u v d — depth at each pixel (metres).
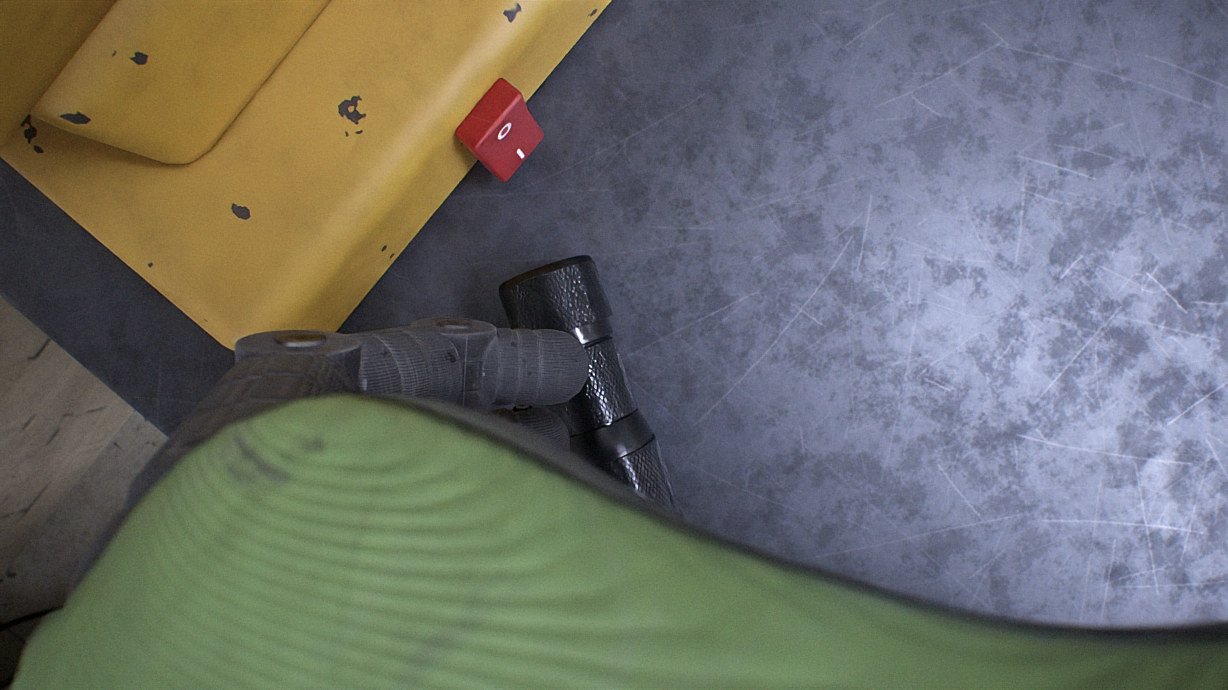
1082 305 0.174
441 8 0.130
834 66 0.170
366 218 0.136
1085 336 0.174
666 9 0.169
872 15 0.169
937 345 0.174
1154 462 0.176
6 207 0.172
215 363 0.175
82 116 0.098
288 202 0.133
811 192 0.172
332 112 0.132
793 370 0.175
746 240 0.173
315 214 0.133
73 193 0.133
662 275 0.173
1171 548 0.177
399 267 0.173
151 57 0.100
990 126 0.171
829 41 0.170
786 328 0.174
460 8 0.130
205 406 0.061
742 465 0.176
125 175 0.132
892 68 0.170
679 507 0.161
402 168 0.135
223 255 0.133
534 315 0.150
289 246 0.133
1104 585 0.178
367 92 0.131
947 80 0.170
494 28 0.131
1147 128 0.171
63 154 0.132
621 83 0.170
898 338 0.174
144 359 0.174
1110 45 0.170
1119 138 0.171
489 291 0.173
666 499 0.156
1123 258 0.173
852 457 0.176
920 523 0.177
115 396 0.948
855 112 0.171
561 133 0.171
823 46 0.170
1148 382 0.175
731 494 0.176
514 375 0.107
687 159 0.171
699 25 0.170
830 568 0.178
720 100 0.171
